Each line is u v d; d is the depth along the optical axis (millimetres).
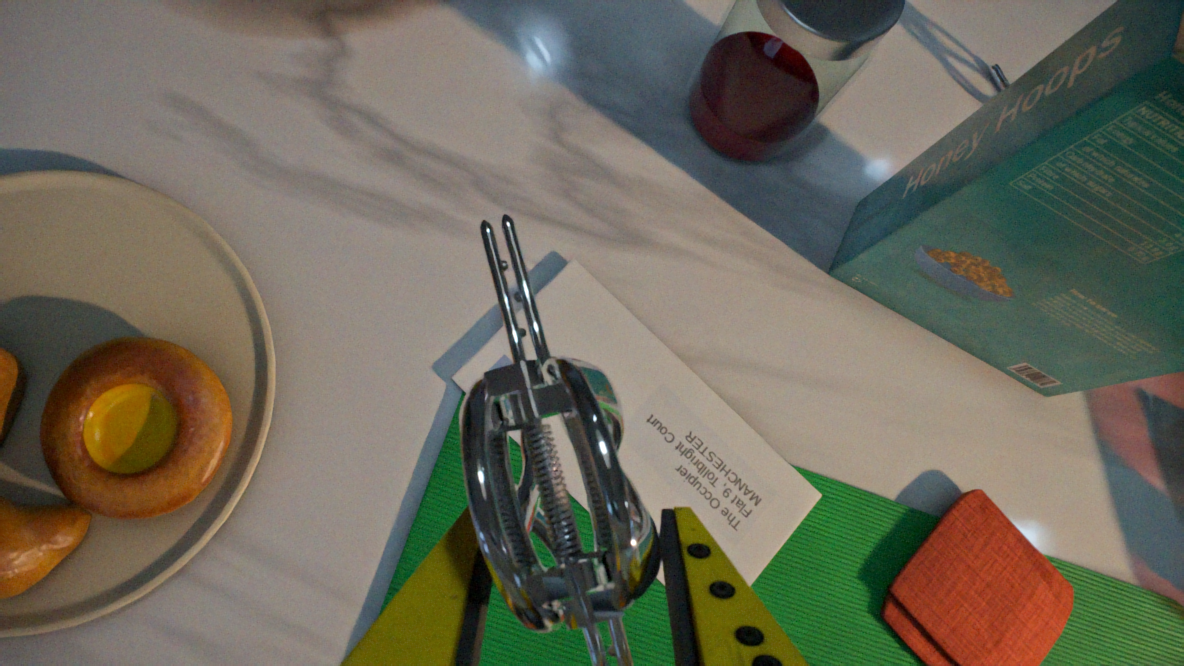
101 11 477
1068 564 490
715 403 475
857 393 498
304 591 419
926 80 566
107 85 467
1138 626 488
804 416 489
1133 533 507
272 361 431
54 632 394
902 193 450
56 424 385
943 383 510
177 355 403
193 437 392
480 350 460
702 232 507
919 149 550
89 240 433
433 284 471
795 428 486
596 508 91
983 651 457
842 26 387
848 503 476
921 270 454
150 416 398
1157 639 488
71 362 397
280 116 480
